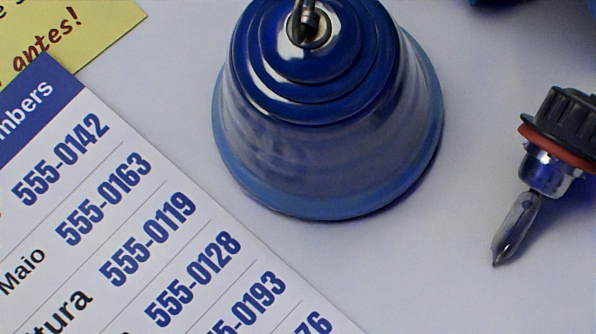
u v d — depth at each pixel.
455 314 0.362
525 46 0.382
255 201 0.369
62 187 0.368
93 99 0.373
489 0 0.386
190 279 0.362
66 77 0.375
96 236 0.364
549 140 0.340
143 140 0.371
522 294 0.364
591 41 0.383
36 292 0.360
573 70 0.381
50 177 0.368
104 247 0.364
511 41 0.382
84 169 0.369
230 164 0.363
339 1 0.314
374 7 0.324
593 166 0.345
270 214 0.368
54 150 0.370
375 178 0.353
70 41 0.380
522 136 0.375
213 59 0.380
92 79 0.377
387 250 0.366
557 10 0.385
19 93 0.373
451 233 0.368
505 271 0.365
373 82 0.319
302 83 0.313
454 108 0.377
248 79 0.319
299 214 0.362
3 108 0.372
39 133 0.371
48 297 0.360
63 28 0.381
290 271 0.363
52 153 0.370
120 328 0.358
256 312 0.360
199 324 0.359
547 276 0.365
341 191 0.353
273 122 0.322
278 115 0.319
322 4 0.313
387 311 0.362
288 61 0.310
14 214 0.365
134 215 0.366
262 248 0.364
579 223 0.369
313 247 0.366
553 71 0.380
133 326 0.359
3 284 0.361
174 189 0.368
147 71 0.378
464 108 0.377
